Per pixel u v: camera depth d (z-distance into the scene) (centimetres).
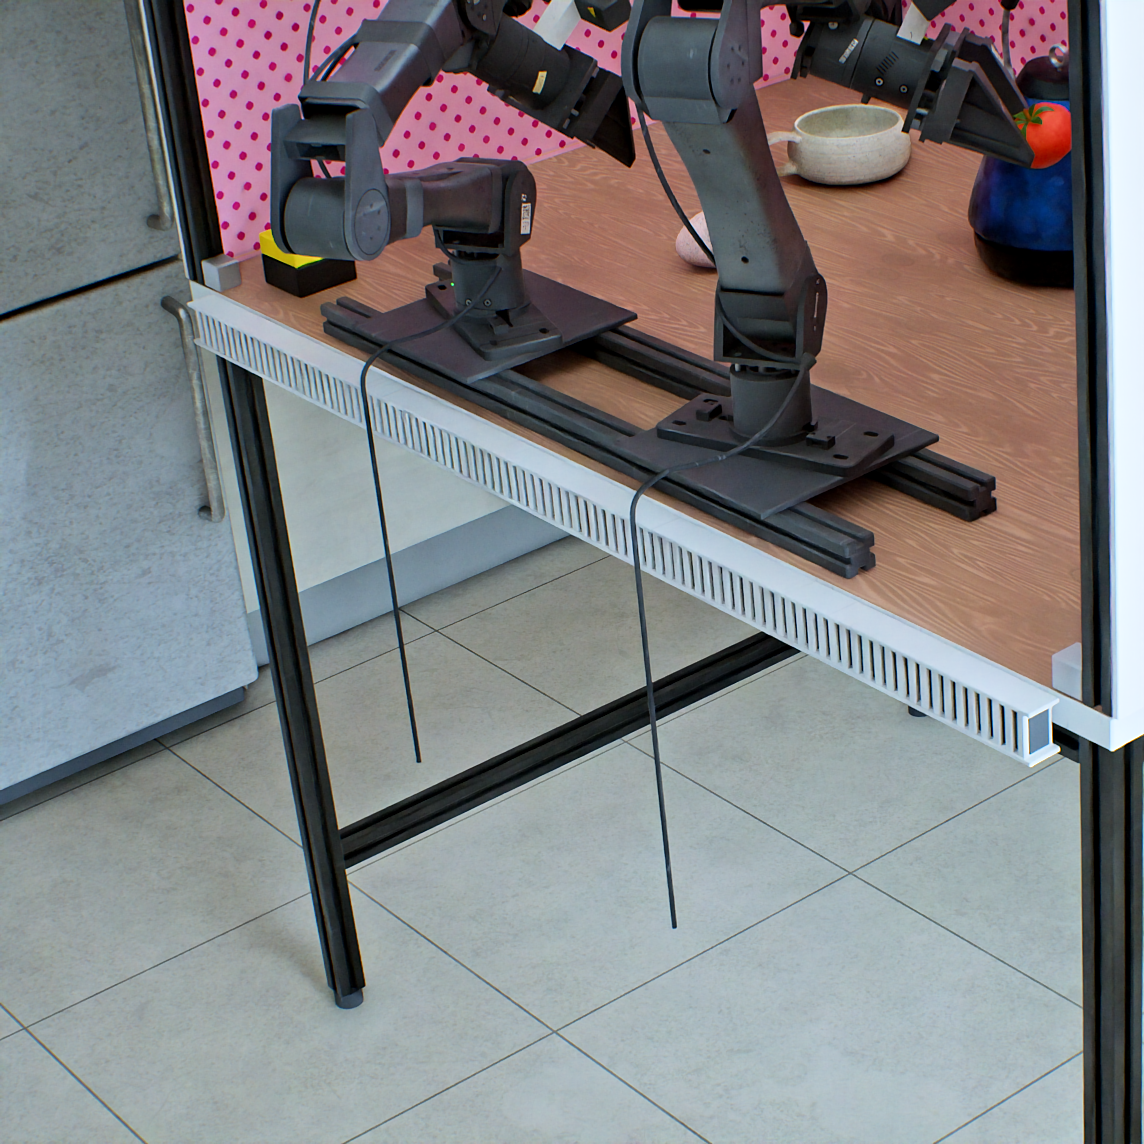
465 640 398.2
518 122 299.8
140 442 355.7
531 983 323.3
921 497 221.9
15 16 324.3
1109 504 182.8
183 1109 306.8
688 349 253.3
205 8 270.5
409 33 230.0
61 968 332.9
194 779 369.8
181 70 268.6
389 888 343.2
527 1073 308.2
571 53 249.3
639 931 331.0
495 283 249.0
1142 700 191.2
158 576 364.4
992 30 315.6
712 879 339.6
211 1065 313.7
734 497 217.2
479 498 403.6
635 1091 304.0
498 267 247.0
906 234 274.9
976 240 262.6
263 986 326.6
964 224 276.2
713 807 354.0
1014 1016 310.5
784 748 365.3
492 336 247.5
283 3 276.0
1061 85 253.2
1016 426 233.4
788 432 222.5
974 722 198.2
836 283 264.8
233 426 286.7
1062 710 194.6
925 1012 312.5
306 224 223.5
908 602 207.6
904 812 349.4
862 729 368.0
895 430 225.8
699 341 254.8
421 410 246.6
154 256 347.8
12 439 343.5
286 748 306.0
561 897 338.6
